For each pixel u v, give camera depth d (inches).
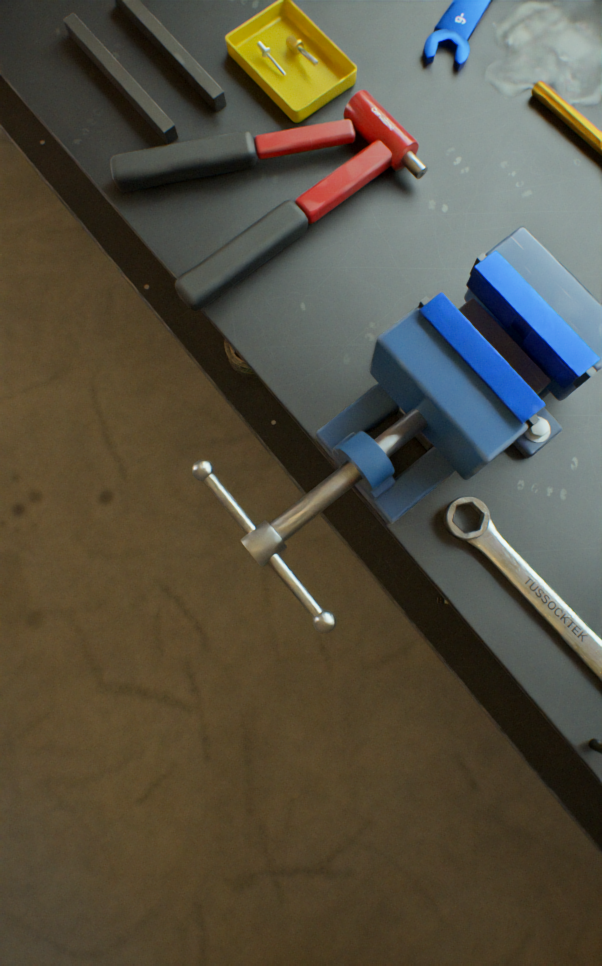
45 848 50.00
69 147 21.10
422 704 52.04
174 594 53.88
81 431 56.73
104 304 59.14
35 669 52.71
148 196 20.72
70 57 21.81
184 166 20.04
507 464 18.90
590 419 19.16
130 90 20.80
